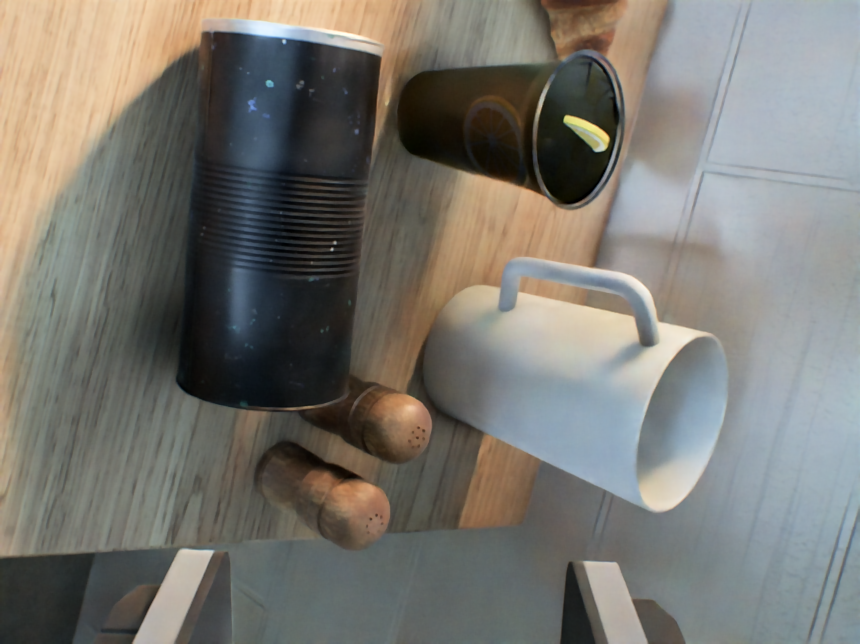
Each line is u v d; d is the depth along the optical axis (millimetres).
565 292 832
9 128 441
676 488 645
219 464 583
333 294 487
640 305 574
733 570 744
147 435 538
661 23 849
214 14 508
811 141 752
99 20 461
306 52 446
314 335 483
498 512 833
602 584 124
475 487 797
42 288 471
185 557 127
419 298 687
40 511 499
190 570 124
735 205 788
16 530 491
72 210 473
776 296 753
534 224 773
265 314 470
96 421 511
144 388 529
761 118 783
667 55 853
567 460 622
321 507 558
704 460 655
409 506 735
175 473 559
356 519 545
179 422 553
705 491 769
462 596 919
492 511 825
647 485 651
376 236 639
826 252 731
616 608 119
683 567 772
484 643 894
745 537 741
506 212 741
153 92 492
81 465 511
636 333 605
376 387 588
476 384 663
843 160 733
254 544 1142
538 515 874
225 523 597
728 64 811
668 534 785
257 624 1117
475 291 711
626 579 804
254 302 469
